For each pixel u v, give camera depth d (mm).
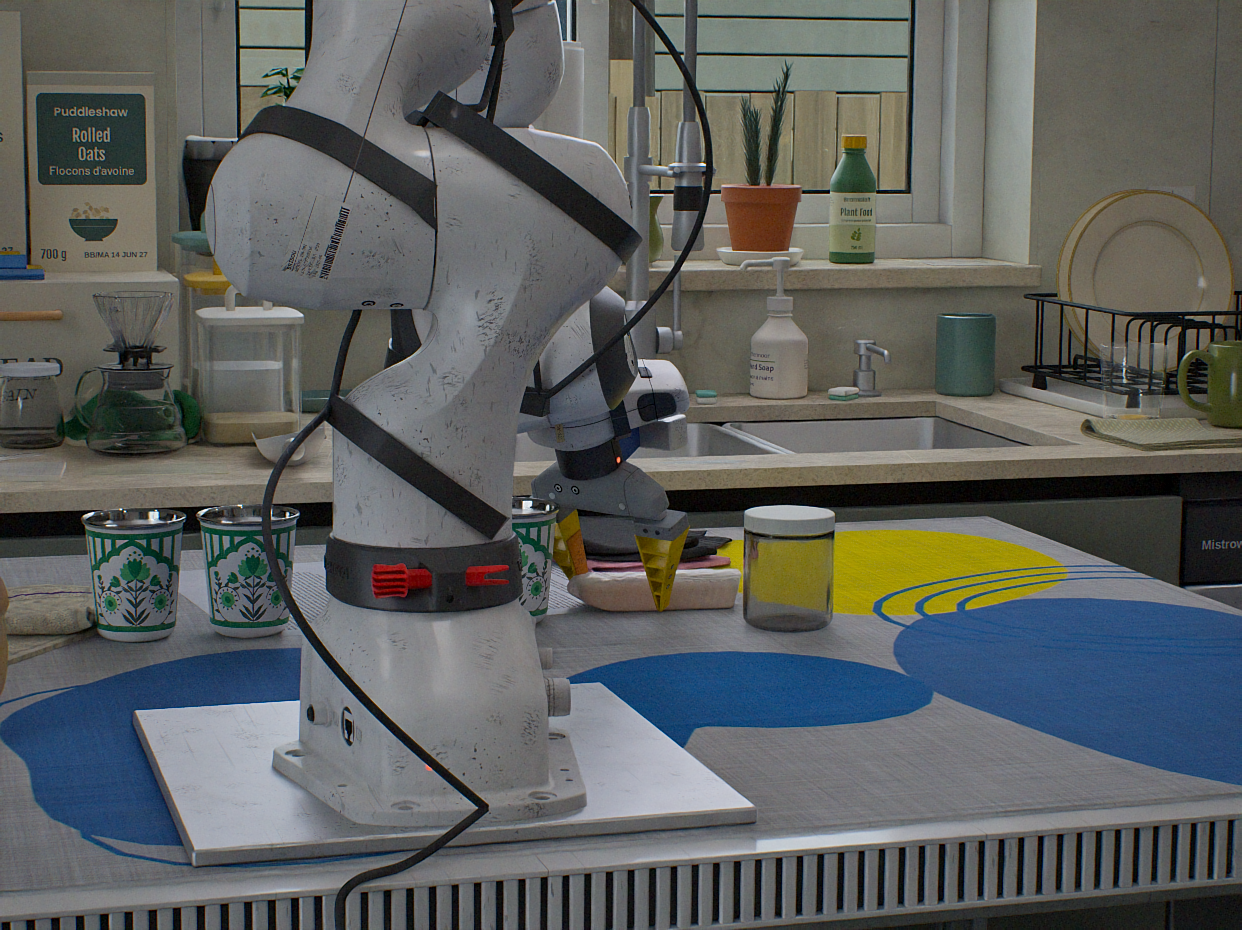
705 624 1985
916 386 3212
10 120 2758
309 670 1514
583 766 1514
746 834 1416
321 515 2441
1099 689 1771
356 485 1472
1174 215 3100
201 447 2605
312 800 1435
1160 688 1776
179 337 2698
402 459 1452
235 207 1426
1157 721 1679
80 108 2778
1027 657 1874
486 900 1344
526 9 1765
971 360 3114
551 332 1492
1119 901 1504
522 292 1456
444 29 1489
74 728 1638
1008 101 3275
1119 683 1791
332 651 1476
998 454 2599
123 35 2889
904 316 3195
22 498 2301
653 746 1562
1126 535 2622
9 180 2767
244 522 1887
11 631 1897
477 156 1454
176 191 2929
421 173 1440
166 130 2916
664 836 1405
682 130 2791
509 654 1449
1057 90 3207
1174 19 3237
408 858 1345
